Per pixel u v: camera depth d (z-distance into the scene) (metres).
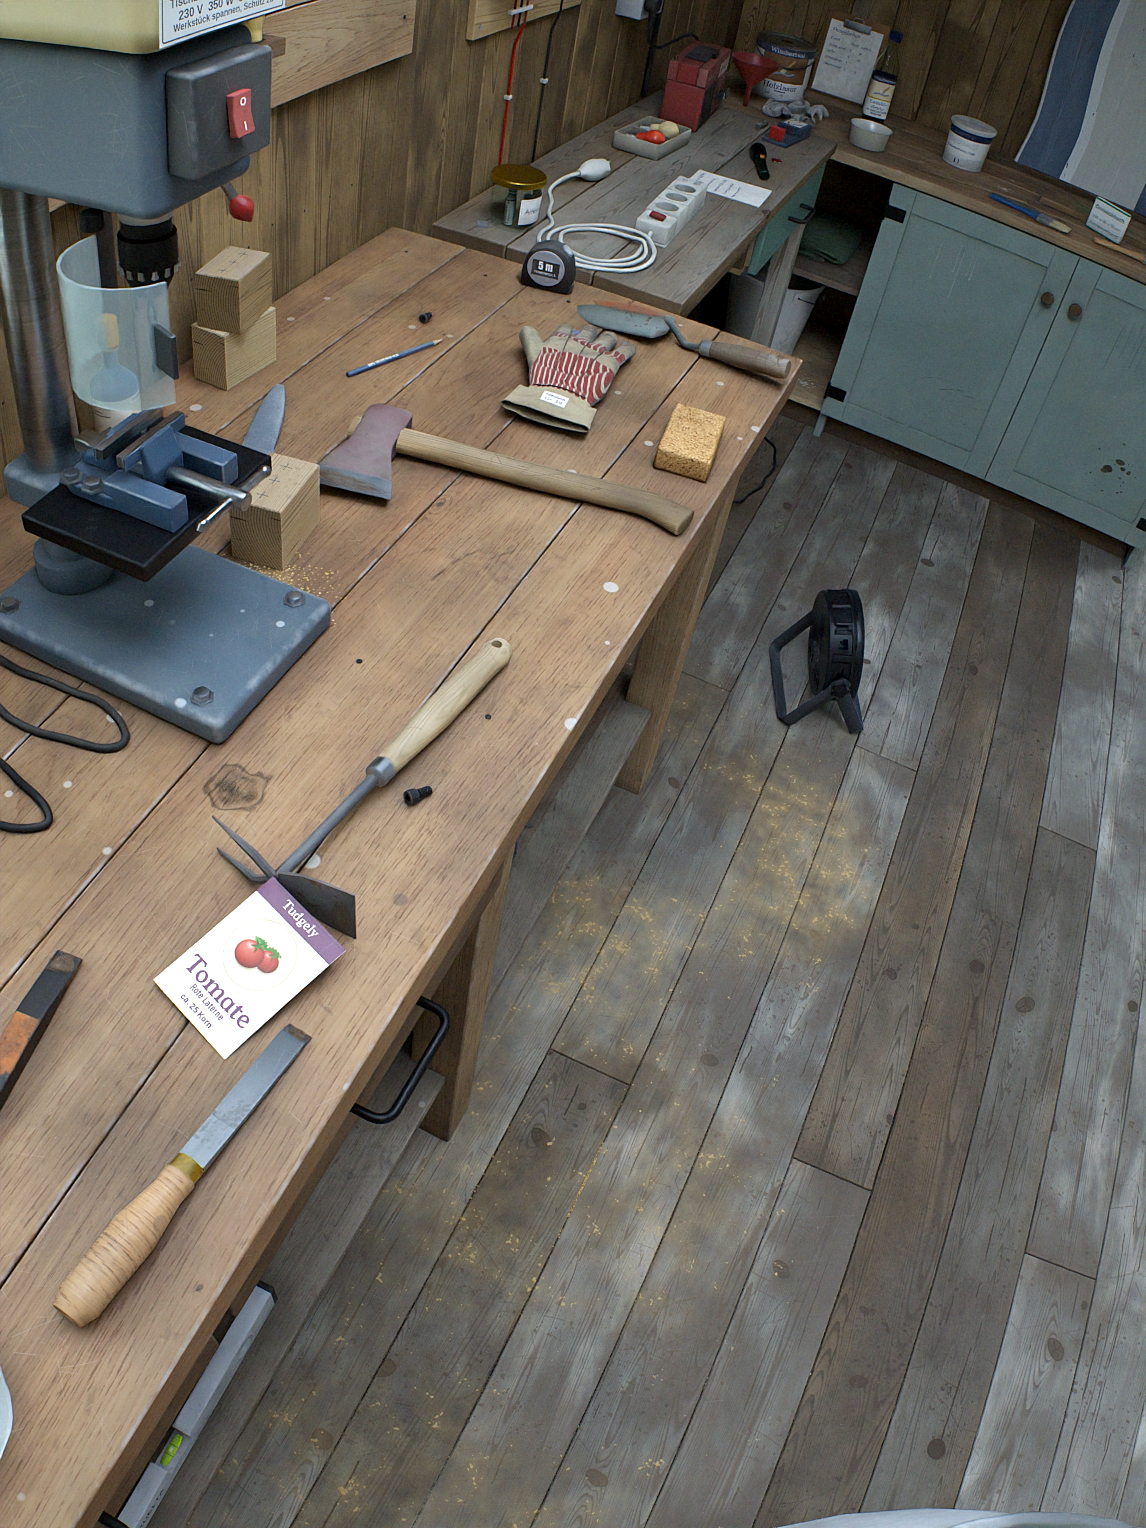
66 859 0.836
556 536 1.174
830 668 2.164
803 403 2.974
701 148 2.123
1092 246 2.331
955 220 2.434
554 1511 1.308
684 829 2.075
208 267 1.173
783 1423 1.419
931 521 2.852
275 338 1.293
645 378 1.403
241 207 0.770
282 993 0.778
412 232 1.601
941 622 2.581
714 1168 1.662
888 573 2.670
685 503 1.237
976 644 2.551
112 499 0.837
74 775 0.887
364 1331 1.434
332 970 0.812
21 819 0.852
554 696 1.019
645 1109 1.711
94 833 0.855
